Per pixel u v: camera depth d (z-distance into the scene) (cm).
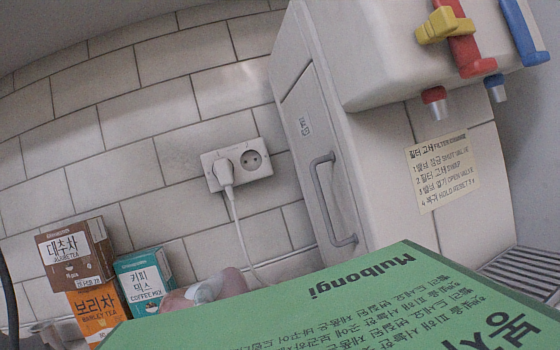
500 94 24.1
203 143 54.1
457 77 20.7
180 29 53.8
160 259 46.3
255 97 56.3
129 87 51.6
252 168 53.3
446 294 10.0
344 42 22.6
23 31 37.2
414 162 29.4
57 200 47.8
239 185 55.2
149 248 51.3
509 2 19.3
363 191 28.3
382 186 28.6
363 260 16.4
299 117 41.4
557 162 29.1
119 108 51.1
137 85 51.9
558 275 21.3
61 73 48.6
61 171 48.2
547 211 32.0
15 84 46.1
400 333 8.8
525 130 33.2
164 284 44.6
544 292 20.3
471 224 30.9
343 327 10.4
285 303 14.0
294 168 57.3
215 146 54.5
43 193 47.2
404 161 29.2
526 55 19.4
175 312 16.0
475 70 16.6
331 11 22.7
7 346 13.9
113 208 50.2
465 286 10.0
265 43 57.1
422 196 29.5
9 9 30.5
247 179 51.6
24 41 39.7
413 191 29.3
